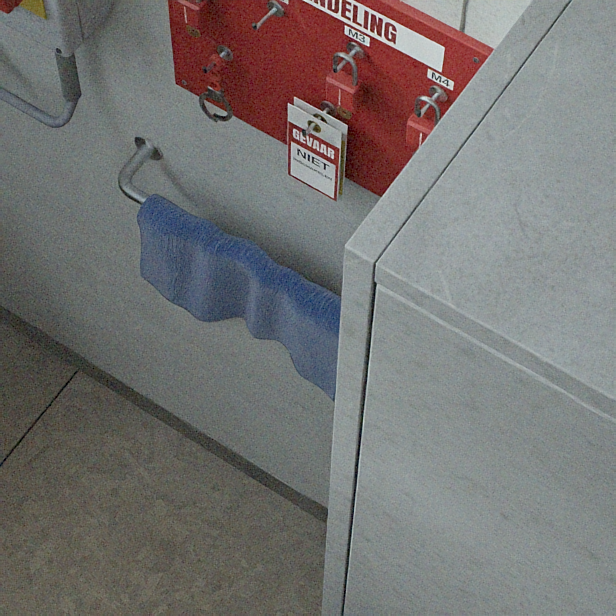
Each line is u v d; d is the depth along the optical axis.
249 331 2.226
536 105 1.112
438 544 1.358
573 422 1.055
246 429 2.753
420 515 1.332
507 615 1.391
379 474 1.317
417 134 1.680
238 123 1.971
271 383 2.534
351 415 1.259
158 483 2.913
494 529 1.265
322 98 1.793
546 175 1.084
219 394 2.702
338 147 1.791
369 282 1.073
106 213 2.408
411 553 1.412
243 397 2.648
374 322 1.114
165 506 2.891
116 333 2.767
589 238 1.059
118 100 2.109
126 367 2.868
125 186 2.119
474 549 1.320
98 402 2.992
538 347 1.019
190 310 2.234
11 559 2.840
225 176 2.096
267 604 2.802
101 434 2.960
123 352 2.818
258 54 1.801
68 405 2.989
